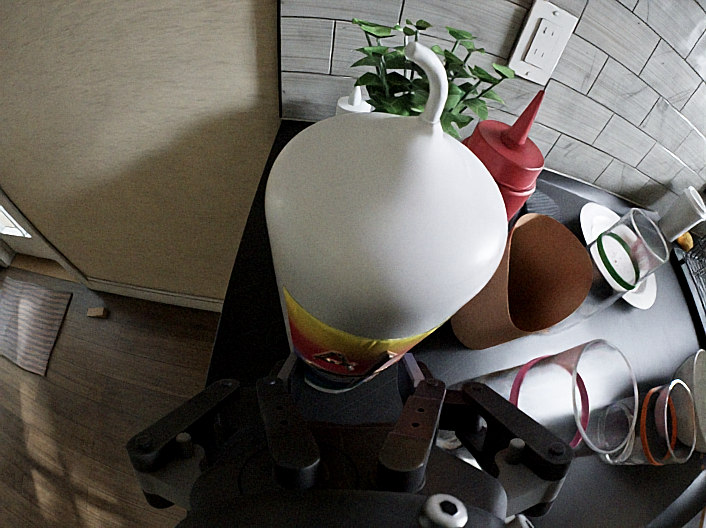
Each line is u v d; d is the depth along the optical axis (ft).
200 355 3.512
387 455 0.201
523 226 0.627
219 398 0.328
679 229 1.194
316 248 0.192
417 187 0.188
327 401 0.712
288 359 0.480
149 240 2.465
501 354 0.814
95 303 3.653
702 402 0.592
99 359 3.235
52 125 1.282
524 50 0.874
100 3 0.734
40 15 0.661
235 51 1.058
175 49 1.020
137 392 3.115
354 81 1.155
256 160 1.624
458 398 0.352
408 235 0.184
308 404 0.703
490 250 0.199
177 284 3.295
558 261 0.634
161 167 1.676
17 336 3.053
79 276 3.355
